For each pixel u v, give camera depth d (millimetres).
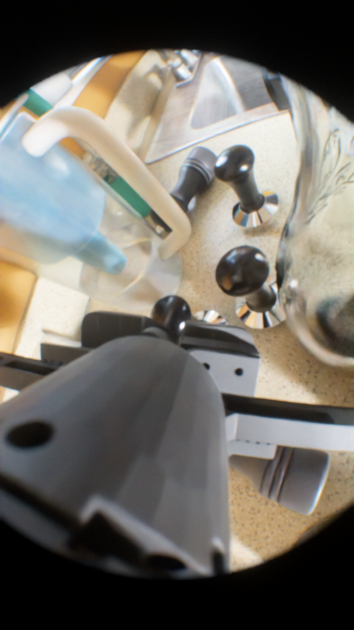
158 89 553
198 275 298
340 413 78
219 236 297
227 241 288
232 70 492
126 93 465
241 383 81
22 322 338
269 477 149
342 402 175
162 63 559
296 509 137
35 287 347
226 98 551
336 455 165
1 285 322
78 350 92
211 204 322
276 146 286
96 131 134
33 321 345
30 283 357
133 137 493
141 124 511
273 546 163
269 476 149
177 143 416
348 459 159
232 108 577
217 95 515
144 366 52
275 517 173
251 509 186
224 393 89
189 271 309
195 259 309
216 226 305
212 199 324
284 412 82
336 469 161
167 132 451
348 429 70
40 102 234
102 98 438
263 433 76
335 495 154
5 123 146
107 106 451
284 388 204
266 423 75
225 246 287
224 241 291
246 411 85
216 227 305
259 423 75
